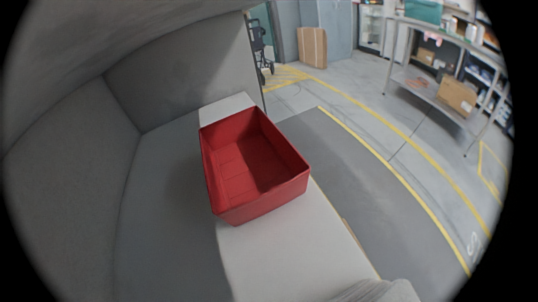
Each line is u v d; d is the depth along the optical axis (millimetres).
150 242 217
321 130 1052
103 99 356
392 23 1465
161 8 132
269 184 287
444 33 313
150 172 383
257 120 391
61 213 99
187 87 545
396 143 770
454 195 300
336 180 735
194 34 434
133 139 500
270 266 172
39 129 91
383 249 374
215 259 191
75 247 91
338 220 201
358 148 846
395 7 1437
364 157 783
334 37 1875
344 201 632
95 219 187
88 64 145
